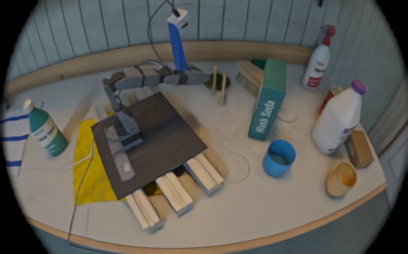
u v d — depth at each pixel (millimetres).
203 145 422
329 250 908
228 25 632
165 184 363
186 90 610
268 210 368
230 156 459
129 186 347
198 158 406
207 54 701
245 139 493
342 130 376
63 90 613
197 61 721
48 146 377
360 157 398
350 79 872
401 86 906
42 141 355
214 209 371
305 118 550
